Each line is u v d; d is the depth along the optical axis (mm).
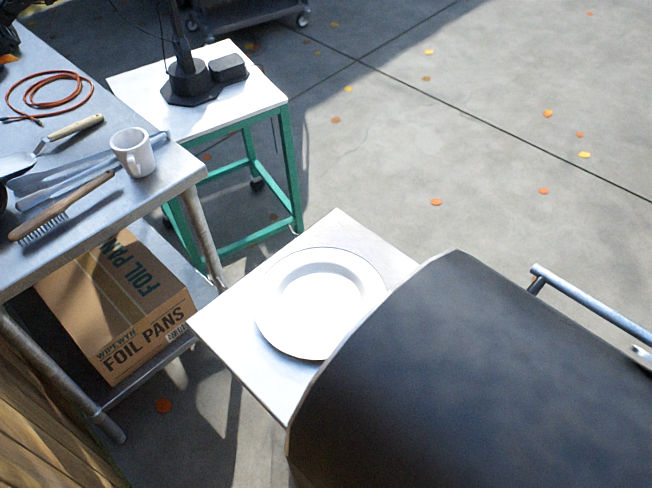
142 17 3752
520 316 752
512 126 2751
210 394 1845
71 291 1614
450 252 861
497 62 3159
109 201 1225
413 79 3080
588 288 2065
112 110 1467
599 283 2079
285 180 2556
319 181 2540
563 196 2401
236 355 950
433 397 671
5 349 1408
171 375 1900
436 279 790
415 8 3657
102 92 1529
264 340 968
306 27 3548
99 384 1620
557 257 2173
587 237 2236
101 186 1261
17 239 1119
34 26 3736
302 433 742
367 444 680
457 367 689
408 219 2350
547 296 2050
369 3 3737
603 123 2734
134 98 1719
